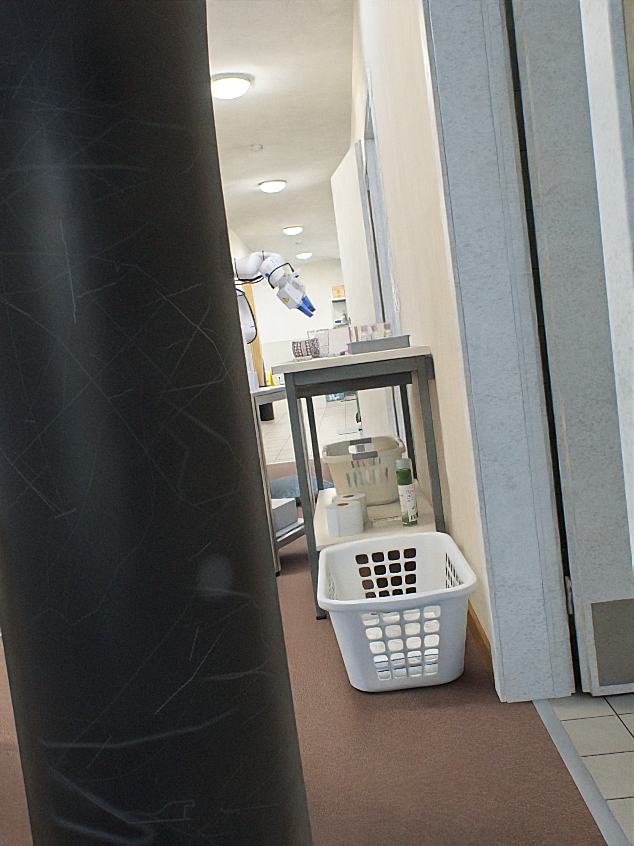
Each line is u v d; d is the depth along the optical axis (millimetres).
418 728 1795
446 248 1806
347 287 5455
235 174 7502
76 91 88
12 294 88
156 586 89
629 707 1763
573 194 1701
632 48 664
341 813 1507
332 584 2332
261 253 3244
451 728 1775
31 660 91
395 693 1988
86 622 88
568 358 1739
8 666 97
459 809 1471
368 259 4681
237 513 96
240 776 93
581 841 1336
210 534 93
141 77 92
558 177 1698
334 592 2348
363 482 3056
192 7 106
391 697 1968
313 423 3551
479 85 1711
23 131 86
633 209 689
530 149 1719
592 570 1788
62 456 87
